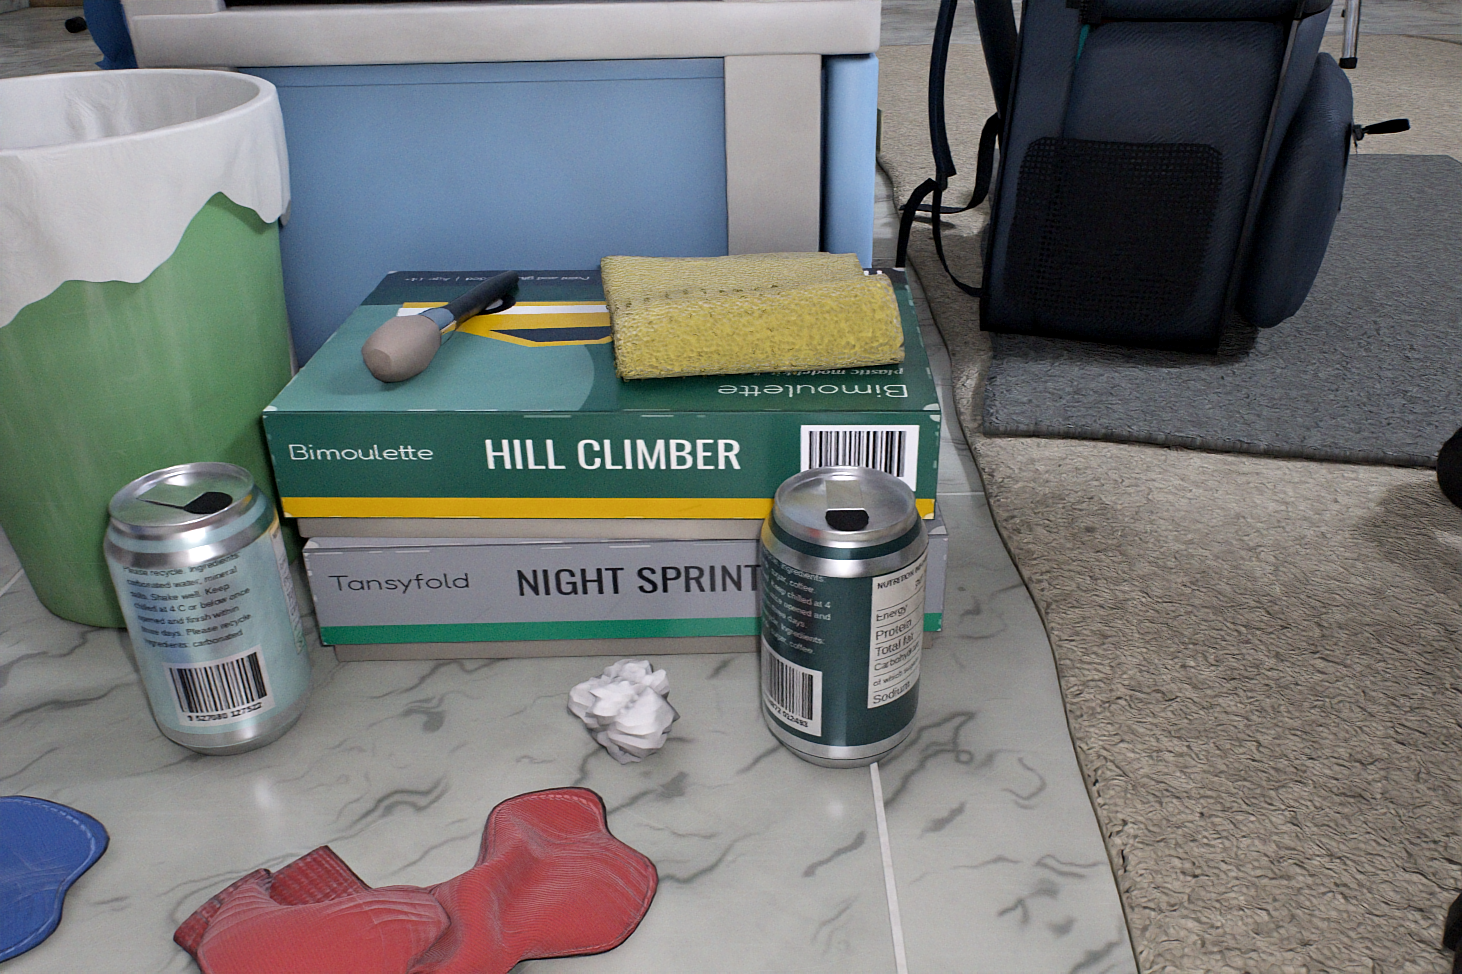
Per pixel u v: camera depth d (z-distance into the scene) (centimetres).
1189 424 75.7
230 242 54.9
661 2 63.8
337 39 64.6
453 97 67.9
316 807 49.4
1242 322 91.7
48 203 48.1
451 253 72.4
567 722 53.8
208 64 65.3
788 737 50.2
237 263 55.7
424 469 53.3
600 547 54.7
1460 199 118.4
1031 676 56.0
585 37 64.4
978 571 63.9
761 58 65.0
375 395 53.6
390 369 53.2
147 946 43.4
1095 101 78.3
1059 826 47.6
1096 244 81.9
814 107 66.2
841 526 46.0
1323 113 77.5
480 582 55.6
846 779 50.2
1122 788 48.1
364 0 67.4
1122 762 49.4
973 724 53.1
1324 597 60.2
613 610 56.3
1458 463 66.1
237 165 53.4
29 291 49.8
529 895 42.8
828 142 67.8
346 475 53.6
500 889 42.0
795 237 69.6
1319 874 44.1
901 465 52.1
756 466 52.5
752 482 52.9
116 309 52.1
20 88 61.7
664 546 54.7
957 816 48.2
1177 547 64.3
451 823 48.5
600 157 69.5
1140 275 82.0
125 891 45.7
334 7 64.9
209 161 51.8
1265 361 85.1
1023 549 64.1
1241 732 51.0
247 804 49.7
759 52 64.7
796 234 69.5
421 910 40.2
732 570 55.4
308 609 62.2
